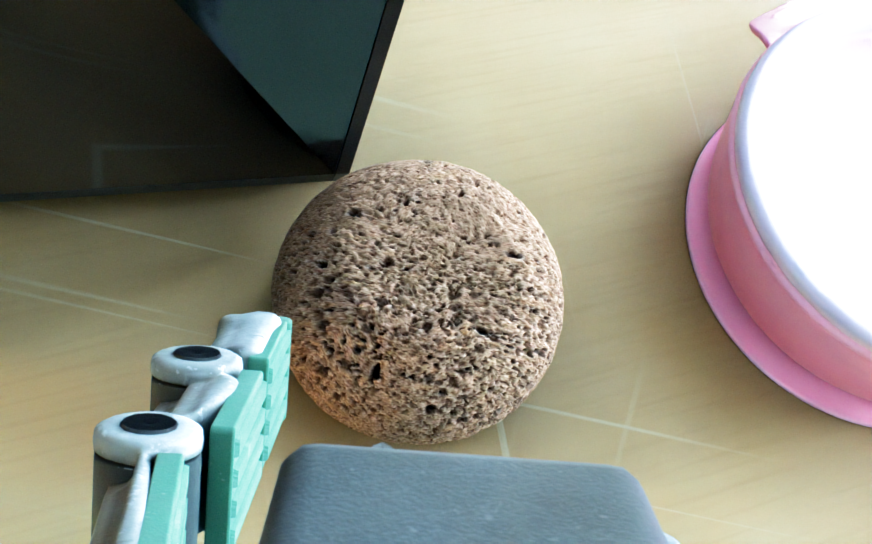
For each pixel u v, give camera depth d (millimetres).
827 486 394
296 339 342
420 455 113
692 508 381
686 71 453
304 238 347
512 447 377
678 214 426
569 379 390
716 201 401
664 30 459
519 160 421
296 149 363
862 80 413
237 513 196
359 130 360
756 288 386
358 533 96
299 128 353
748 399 401
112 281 371
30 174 347
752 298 392
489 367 339
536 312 346
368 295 338
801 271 366
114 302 369
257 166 367
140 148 346
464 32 439
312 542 94
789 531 385
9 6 284
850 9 415
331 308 338
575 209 418
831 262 379
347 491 104
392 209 348
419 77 427
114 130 336
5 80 308
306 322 340
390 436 345
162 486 164
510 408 350
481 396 339
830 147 398
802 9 421
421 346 336
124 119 332
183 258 380
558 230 413
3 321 359
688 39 460
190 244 382
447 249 345
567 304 402
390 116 417
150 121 336
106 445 176
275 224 391
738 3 473
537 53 442
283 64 324
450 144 418
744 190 378
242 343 227
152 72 316
